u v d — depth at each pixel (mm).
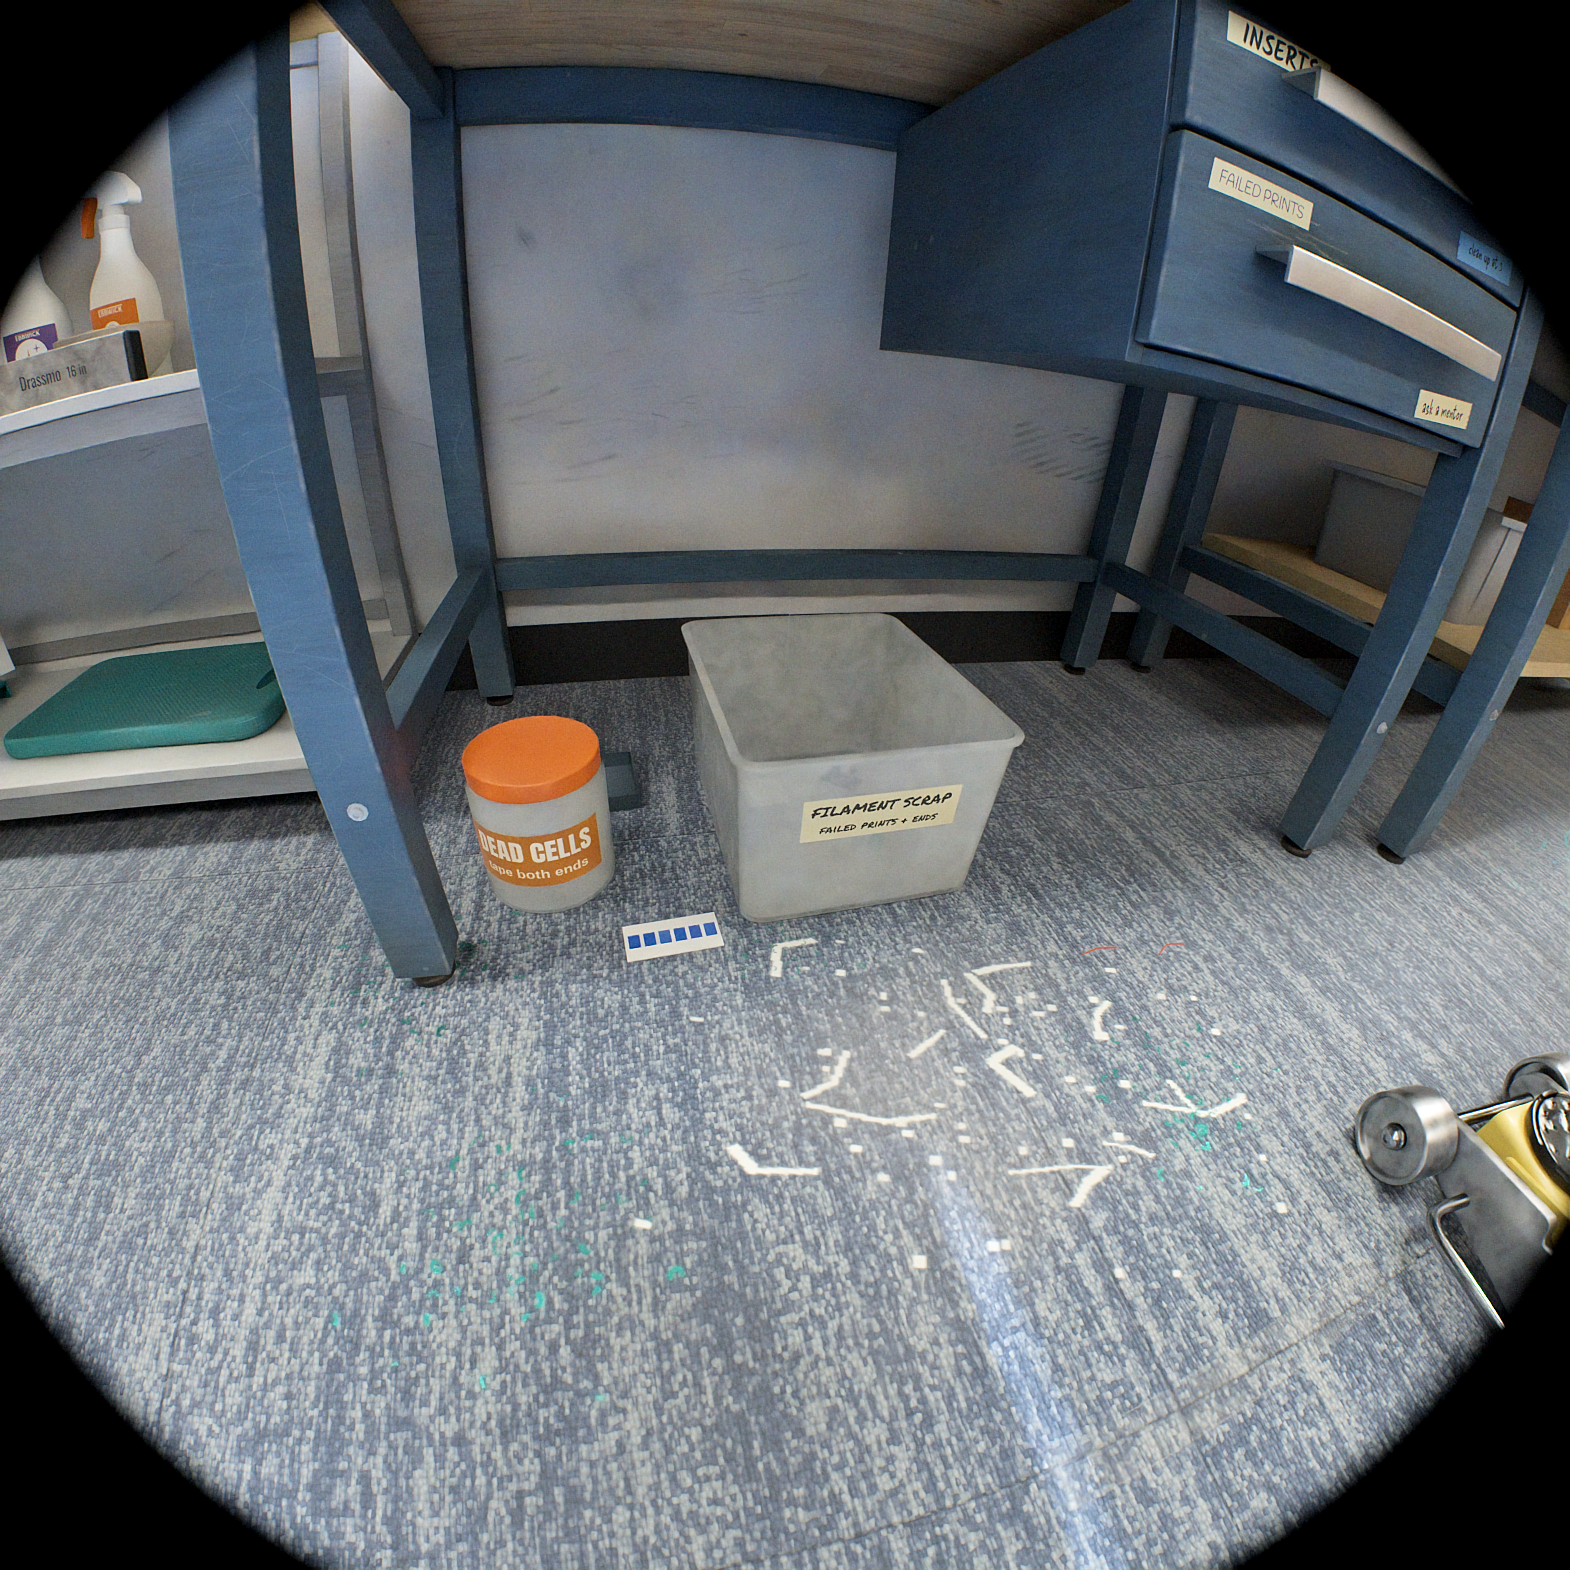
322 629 362
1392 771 959
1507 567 724
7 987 470
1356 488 863
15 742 592
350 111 563
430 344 692
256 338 270
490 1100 465
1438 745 668
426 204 604
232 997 512
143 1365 268
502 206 675
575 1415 302
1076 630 1146
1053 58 373
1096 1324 348
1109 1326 346
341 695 387
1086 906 673
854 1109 479
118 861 636
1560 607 899
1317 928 647
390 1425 281
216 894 613
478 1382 310
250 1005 508
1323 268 323
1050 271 445
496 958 580
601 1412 305
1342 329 380
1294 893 696
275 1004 513
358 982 543
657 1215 406
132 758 621
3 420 386
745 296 798
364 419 749
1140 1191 422
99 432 427
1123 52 312
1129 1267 377
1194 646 1291
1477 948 614
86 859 632
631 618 1018
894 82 597
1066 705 1073
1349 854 762
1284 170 317
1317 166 310
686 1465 286
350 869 458
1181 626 917
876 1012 555
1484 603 758
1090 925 649
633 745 899
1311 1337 321
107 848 652
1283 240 339
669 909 646
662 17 464
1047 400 954
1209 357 384
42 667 807
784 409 892
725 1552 249
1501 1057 487
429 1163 419
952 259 577
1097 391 958
